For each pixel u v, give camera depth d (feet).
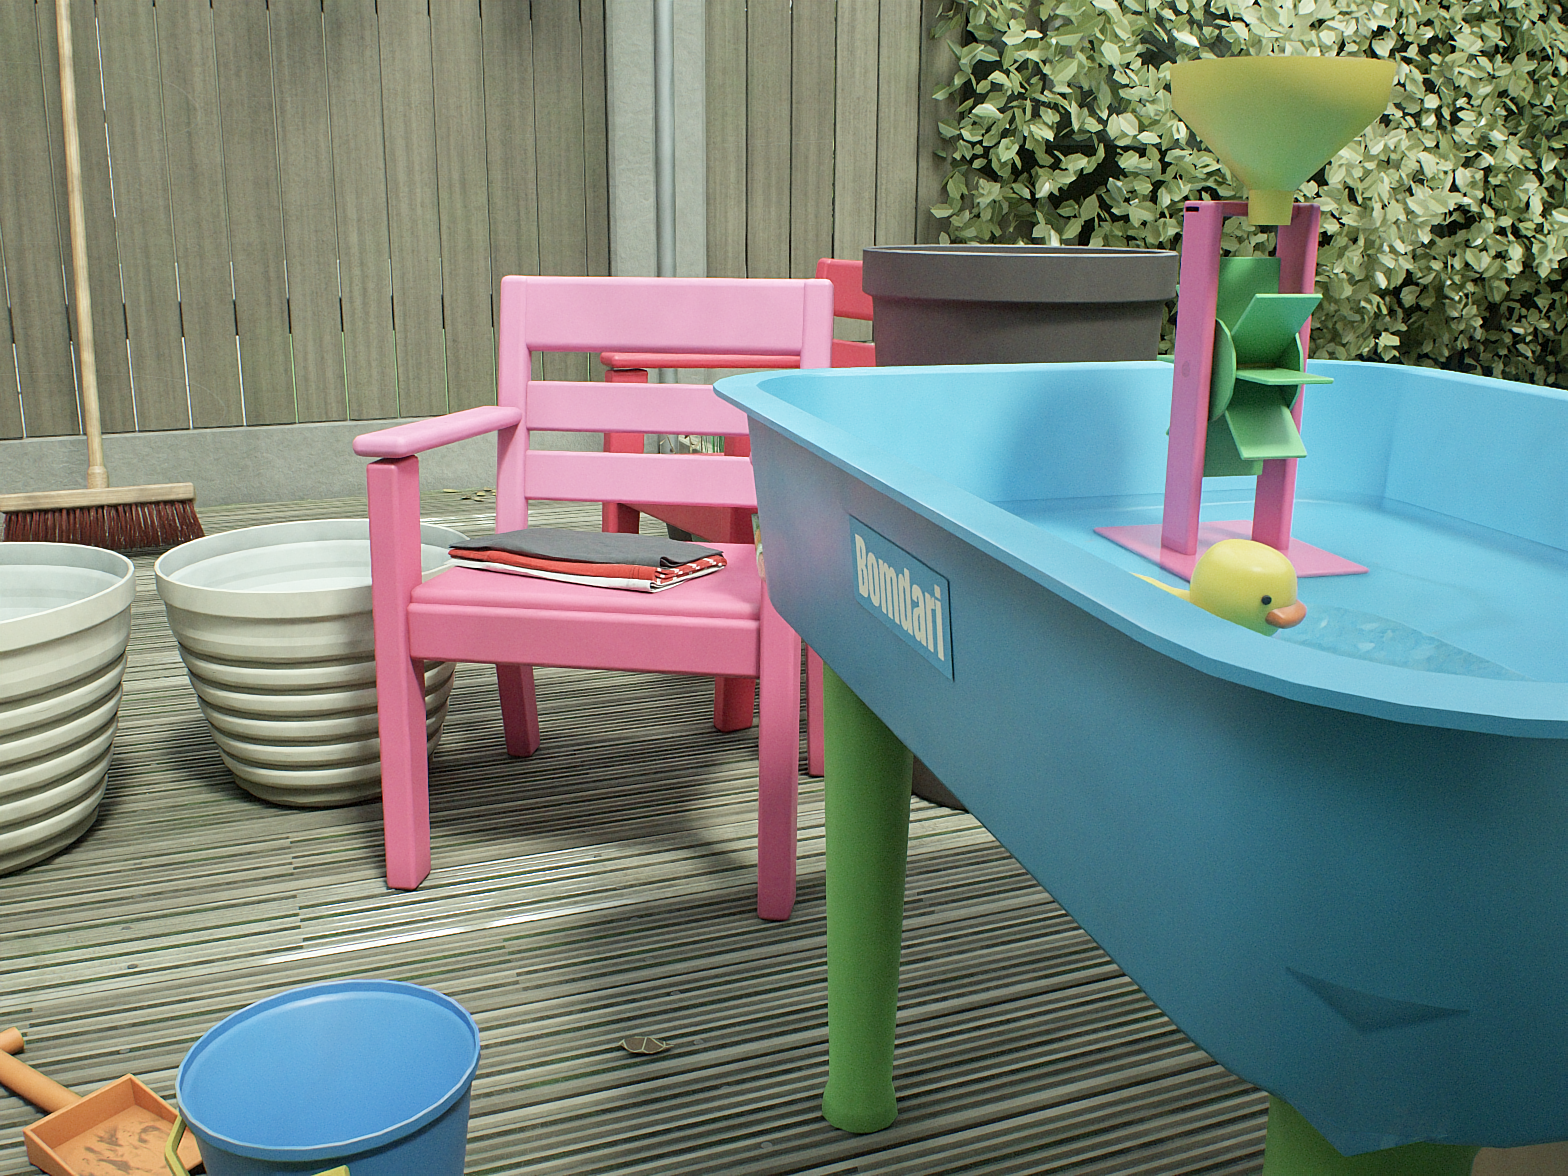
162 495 7.802
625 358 5.856
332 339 9.313
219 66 8.657
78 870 4.140
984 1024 3.403
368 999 2.730
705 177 9.923
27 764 3.960
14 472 8.789
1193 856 1.237
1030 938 3.821
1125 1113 3.074
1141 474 3.085
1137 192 9.927
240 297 9.034
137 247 8.741
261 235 8.989
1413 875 1.068
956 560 1.696
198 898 3.982
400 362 9.510
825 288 4.488
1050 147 10.536
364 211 9.183
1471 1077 1.118
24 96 8.316
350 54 8.917
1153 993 1.355
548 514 9.000
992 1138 2.993
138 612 6.788
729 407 4.581
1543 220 11.877
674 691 5.730
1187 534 2.626
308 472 9.452
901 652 1.961
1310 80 2.256
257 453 9.303
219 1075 2.555
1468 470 2.853
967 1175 2.862
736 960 3.702
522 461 4.684
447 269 9.473
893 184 10.563
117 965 3.621
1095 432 3.040
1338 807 1.083
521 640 3.857
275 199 8.967
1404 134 10.807
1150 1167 2.884
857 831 2.809
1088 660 1.384
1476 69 10.964
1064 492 3.043
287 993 2.689
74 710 4.038
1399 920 1.086
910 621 1.894
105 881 4.072
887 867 2.842
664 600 3.811
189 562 4.786
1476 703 0.968
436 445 3.974
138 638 6.370
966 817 4.572
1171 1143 2.960
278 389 9.259
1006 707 1.613
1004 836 1.683
